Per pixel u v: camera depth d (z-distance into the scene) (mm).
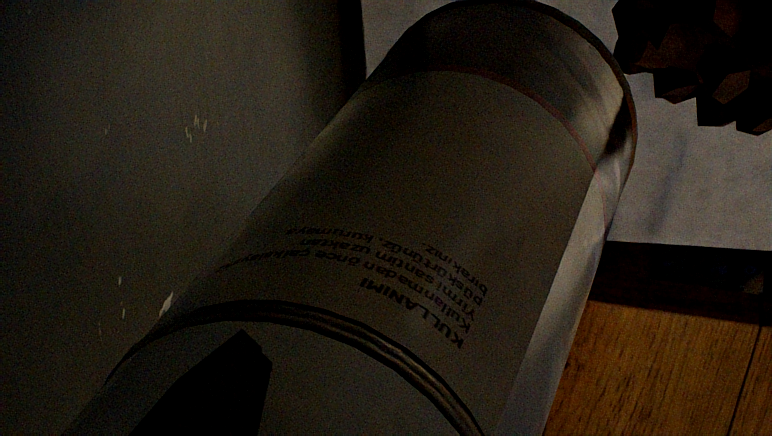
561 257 209
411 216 188
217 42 334
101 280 270
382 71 249
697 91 386
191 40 315
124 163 278
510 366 179
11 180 227
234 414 123
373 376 157
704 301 972
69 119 250
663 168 451
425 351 165
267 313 163
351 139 214
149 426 123
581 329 985
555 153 225
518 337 184
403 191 194
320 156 212
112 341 278
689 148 444
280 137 399
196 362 154
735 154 442
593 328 982
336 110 471
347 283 170
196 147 323
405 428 153
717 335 967
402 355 161
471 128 216
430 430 156
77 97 253
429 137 211
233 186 355
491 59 242
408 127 214
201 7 320
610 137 252
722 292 980
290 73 405
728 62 368
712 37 369
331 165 205
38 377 243
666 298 973
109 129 269
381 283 172
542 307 195
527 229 202
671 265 1501
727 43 369
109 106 268
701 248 1315
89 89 258
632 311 967
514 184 209
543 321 194
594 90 255
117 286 279
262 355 137
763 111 373
